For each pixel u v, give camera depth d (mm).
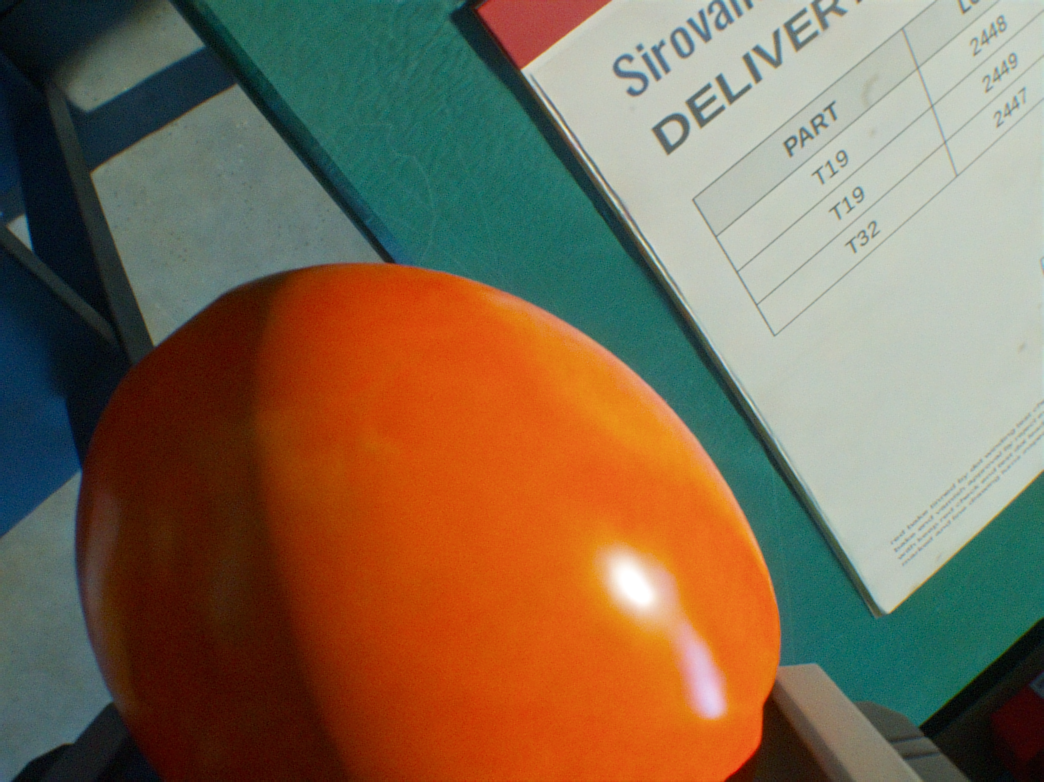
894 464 246
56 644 1108
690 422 208
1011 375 250
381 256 175
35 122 694
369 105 145
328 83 140
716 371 204
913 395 234
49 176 606
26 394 418
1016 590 324
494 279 170
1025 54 194
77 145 697
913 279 213
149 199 903
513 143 158
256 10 130
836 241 197
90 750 92
